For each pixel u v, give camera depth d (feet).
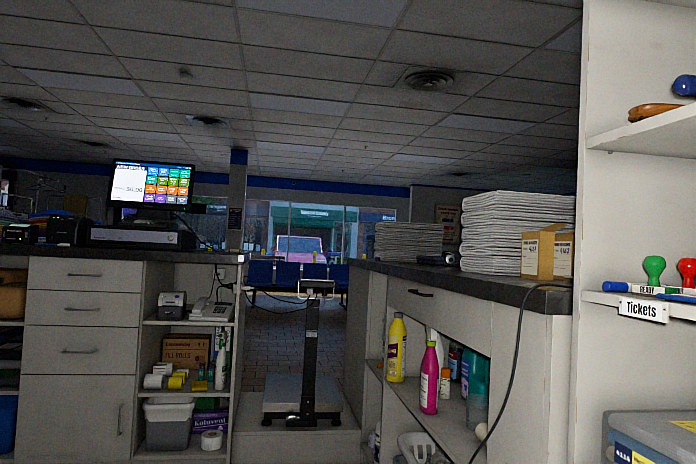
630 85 2.780
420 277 5.022
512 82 14.678
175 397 7.746
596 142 2.630
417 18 10.983
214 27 11.987
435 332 5.095
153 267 7.479
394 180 36.007
